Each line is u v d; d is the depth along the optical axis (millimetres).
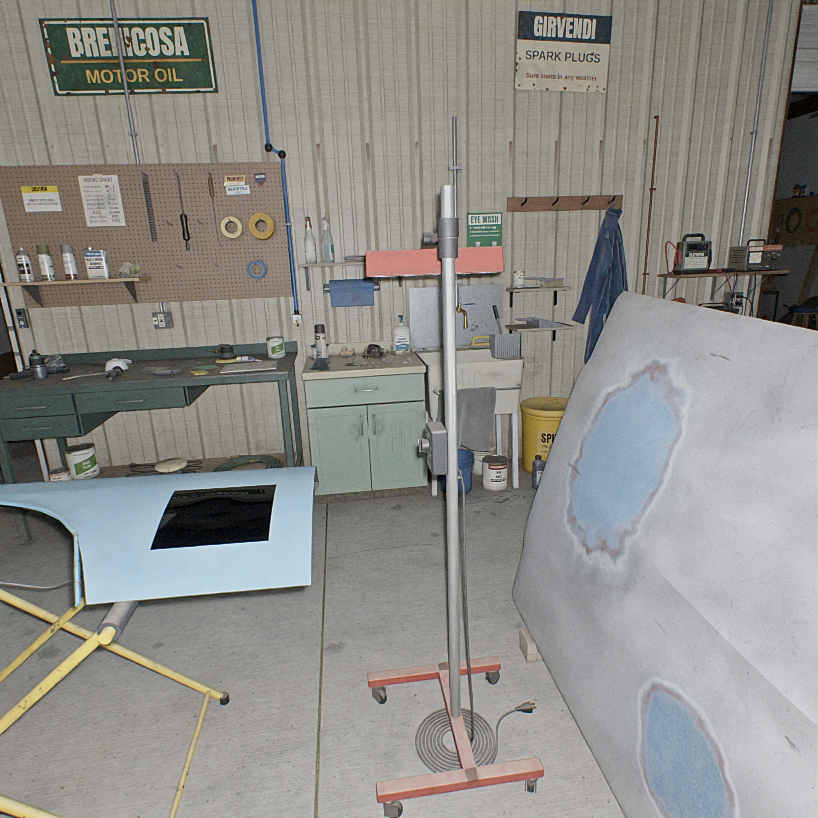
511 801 1471
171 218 3197
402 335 3450
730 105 3508
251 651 2081
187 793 1528
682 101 3478
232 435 3667
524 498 3306
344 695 1853
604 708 1472
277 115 3188
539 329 3464
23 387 2724
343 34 3118
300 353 3581
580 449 1765
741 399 1217
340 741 1675
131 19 2943
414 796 1412
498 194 3479
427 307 3583
